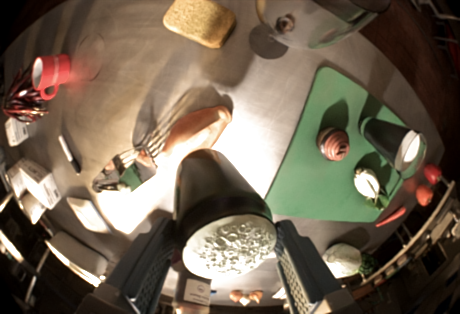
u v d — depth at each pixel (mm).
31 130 266
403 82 224
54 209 484
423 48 633
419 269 2347
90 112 269
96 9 151
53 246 420
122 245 530
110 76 238
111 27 186
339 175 333
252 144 313
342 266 404
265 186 360
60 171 353
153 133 300
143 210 407
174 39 218
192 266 89
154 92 262
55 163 337
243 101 274
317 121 275
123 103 268
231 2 188
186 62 240
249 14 200
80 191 390
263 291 749
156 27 203
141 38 210
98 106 265
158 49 224
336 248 463
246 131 300
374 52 207
